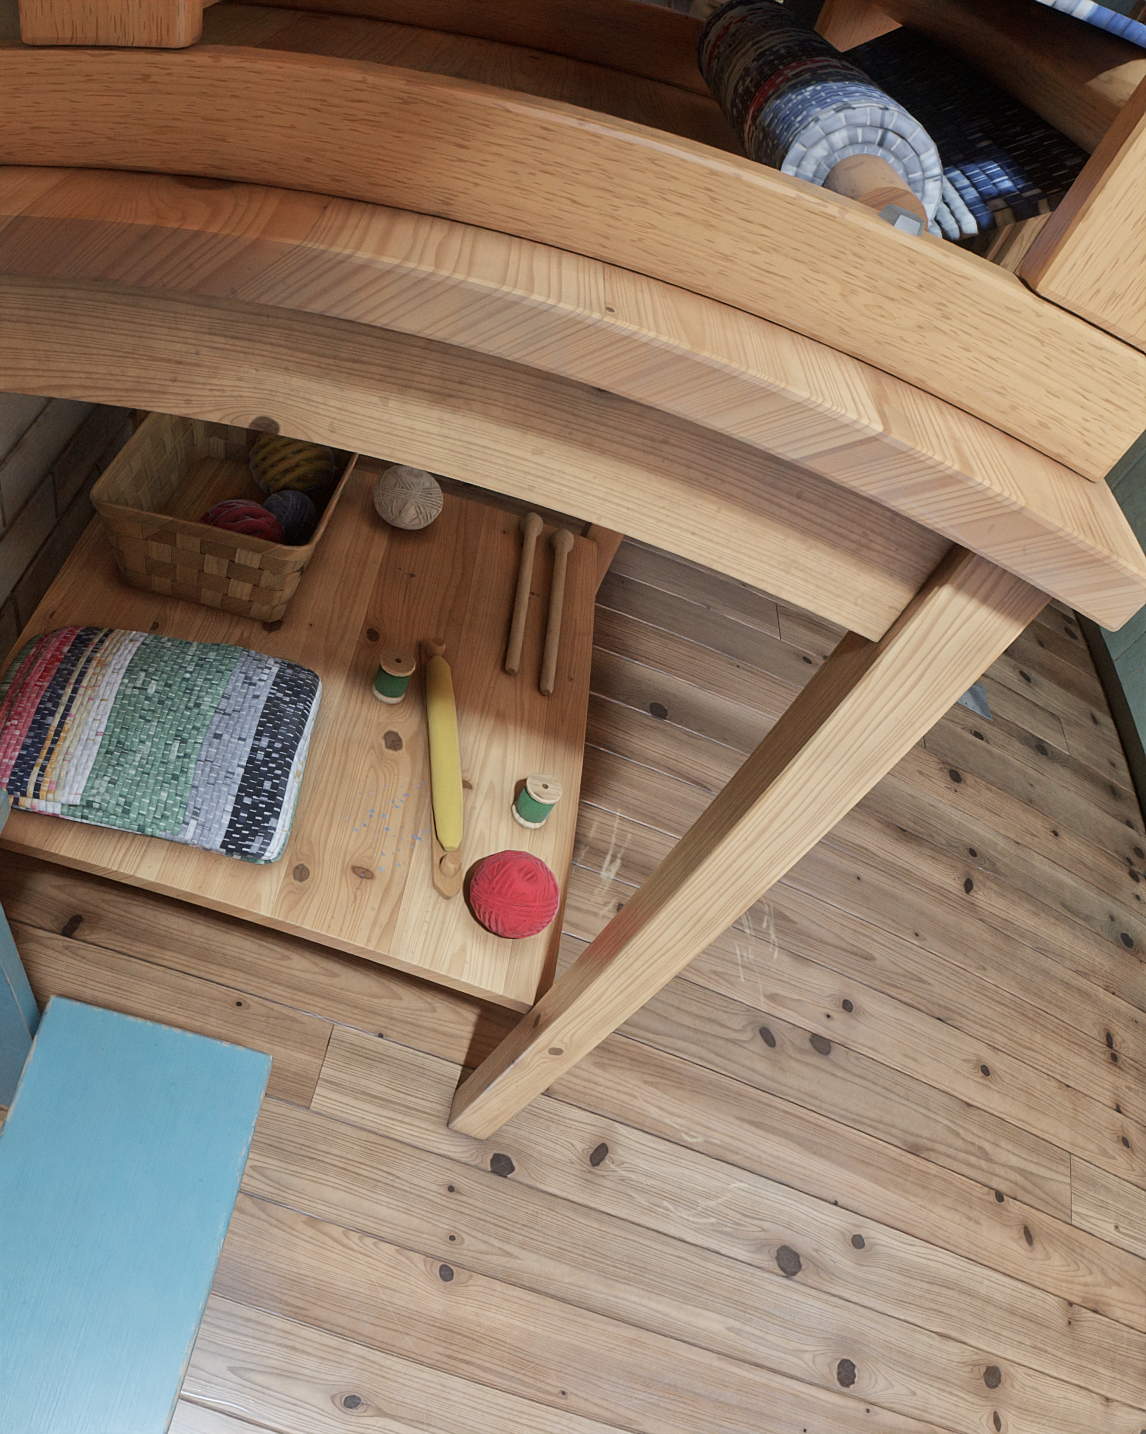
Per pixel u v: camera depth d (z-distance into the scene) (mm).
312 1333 760
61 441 831
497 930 646
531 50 343
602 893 886
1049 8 127
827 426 185
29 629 803
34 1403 531
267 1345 759
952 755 941
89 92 210
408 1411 732
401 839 703
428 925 676
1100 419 157
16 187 234
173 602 807
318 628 787
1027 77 137
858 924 860
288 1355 755
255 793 690
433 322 216
